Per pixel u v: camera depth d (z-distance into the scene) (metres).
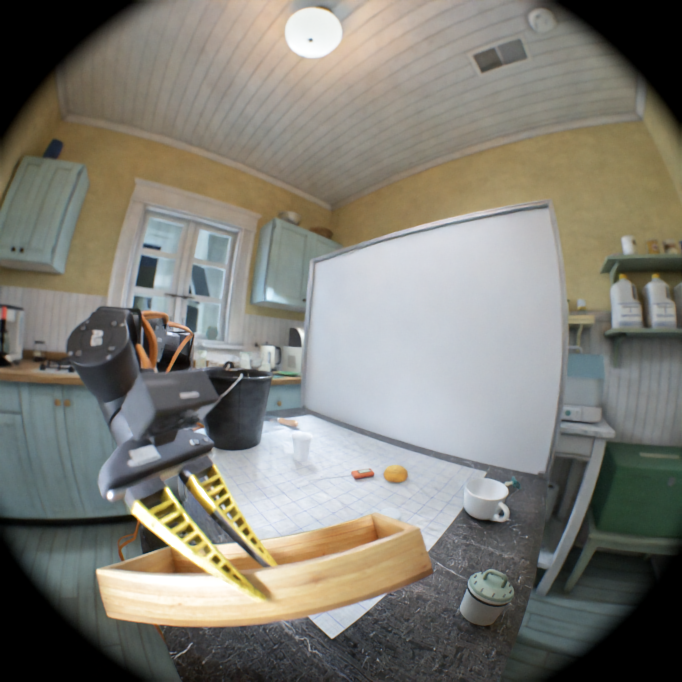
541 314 0.634
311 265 1.483
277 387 1.597
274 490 0.547
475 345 0.794
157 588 0.105
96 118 0.854
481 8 0.410
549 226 0.604
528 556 0.279
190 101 1.044
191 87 0.930
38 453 0.559
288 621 0.196
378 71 0.943
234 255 1.976
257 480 0.583
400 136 1.495
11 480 0.403
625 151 0.664
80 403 0.768
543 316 0.630
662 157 0.476
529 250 0.660
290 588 0.132
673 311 0.525
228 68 0.857
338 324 1.299
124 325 0.160
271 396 1.565
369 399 1.116
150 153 1.288
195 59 0.730
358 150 1.704
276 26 0.629
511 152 1.257
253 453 0.750
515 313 0.697
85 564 0.468
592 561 0.605
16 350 0.682
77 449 0.721
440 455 0.816
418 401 0.938
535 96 0.820
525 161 1.193
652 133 0.463
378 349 1.101
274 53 0.806
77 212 0.960
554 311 0.604
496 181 1.367
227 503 0.184
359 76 0.992
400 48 0.765
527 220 0.659
